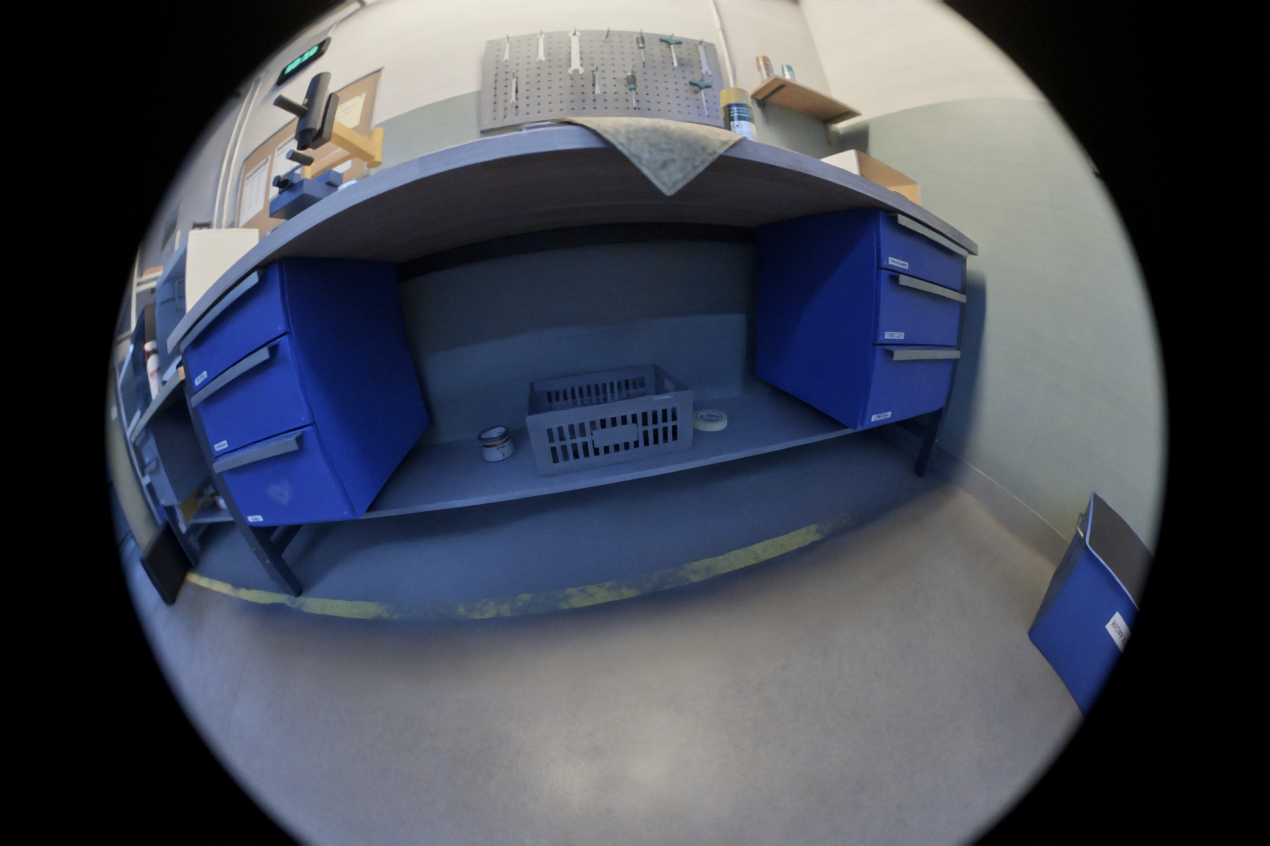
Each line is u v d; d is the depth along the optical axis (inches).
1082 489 10.60
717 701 17.30
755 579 27.17
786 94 27.44
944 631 16.23
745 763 12.59
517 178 15.47
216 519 20.57
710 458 32.50
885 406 27.17
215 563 19.20
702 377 49.70
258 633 14.28
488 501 28.97
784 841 6.38
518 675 19.64
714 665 20.05
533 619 24.76
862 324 24.80
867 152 31.48
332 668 15.65
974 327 26.40
